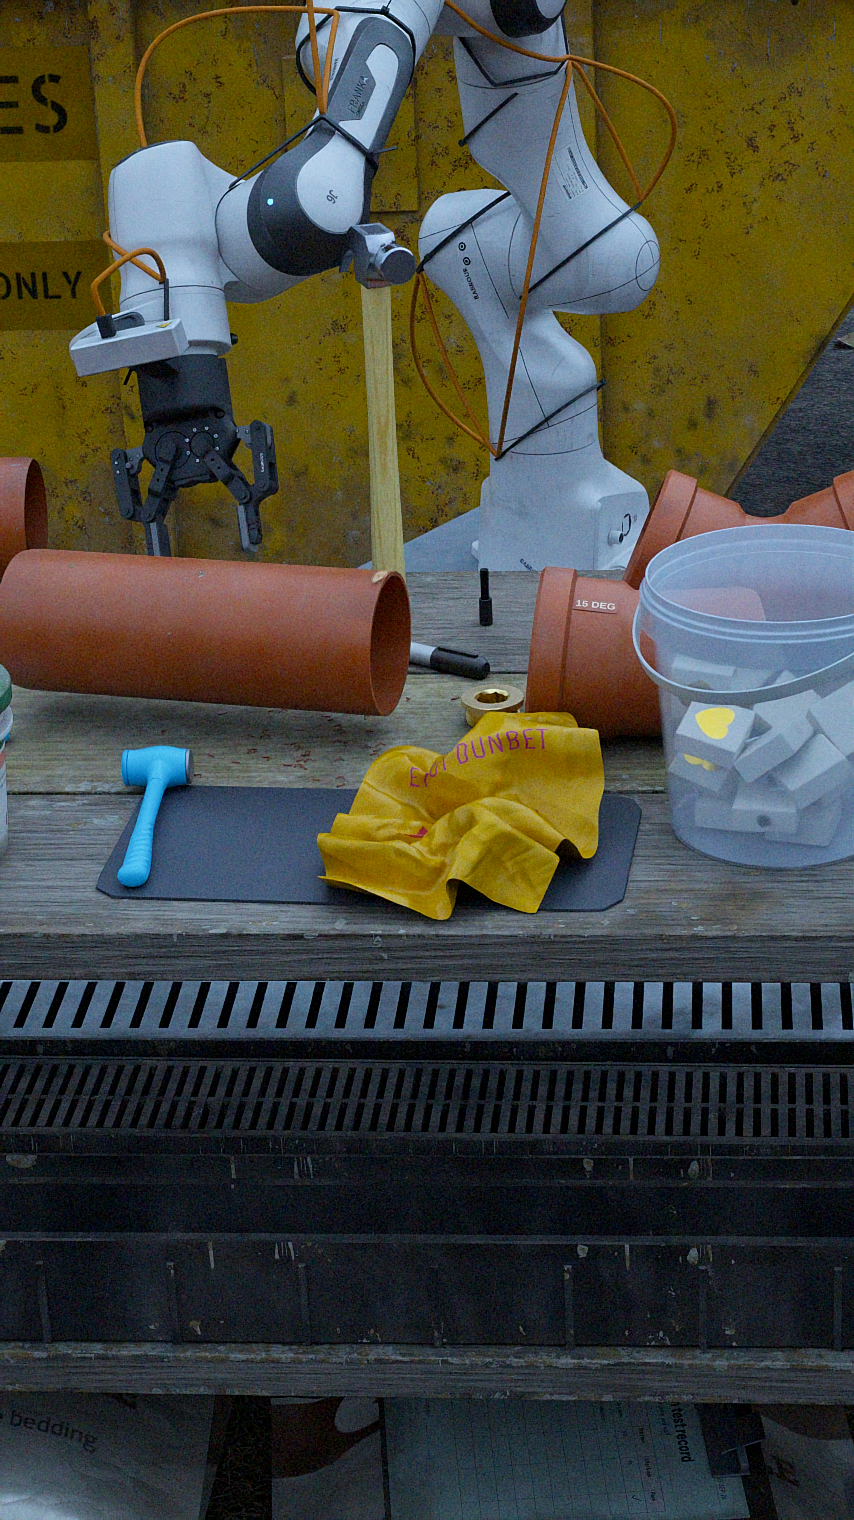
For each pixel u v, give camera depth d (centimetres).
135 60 440.8
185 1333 244.5
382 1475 277.4
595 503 322.8
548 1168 250.0
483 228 314.1
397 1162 250.8
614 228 308.1
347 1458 283.1
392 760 232.7
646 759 239.5
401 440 463.2
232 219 266.2
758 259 447.4
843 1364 239.3
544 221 307.9
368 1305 242.1
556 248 308.8
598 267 308.2
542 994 273.6
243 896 221.2
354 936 216.2
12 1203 254.1
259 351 459.4
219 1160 252.0
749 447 459.0
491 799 220.3
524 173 306.4
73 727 249.6
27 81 445.8
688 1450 274.4
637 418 458.7
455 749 227.9
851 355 582.5
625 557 329.6
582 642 235.6
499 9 287.8
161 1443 274.7
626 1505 267.9
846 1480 281.8
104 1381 245.8
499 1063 263.3
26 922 219.6
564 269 309.5
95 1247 241.8
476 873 216.0
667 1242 238.0
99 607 242.4
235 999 275.2
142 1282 242.8
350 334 457.1
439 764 228.6
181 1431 277.2
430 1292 241.1
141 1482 268.5
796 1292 238.6
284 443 464.9
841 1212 248.4
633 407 458.0
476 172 445.7
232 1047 268.9
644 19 434.9
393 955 216.6
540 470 320.8
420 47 280.2
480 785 227.0
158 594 241.6
